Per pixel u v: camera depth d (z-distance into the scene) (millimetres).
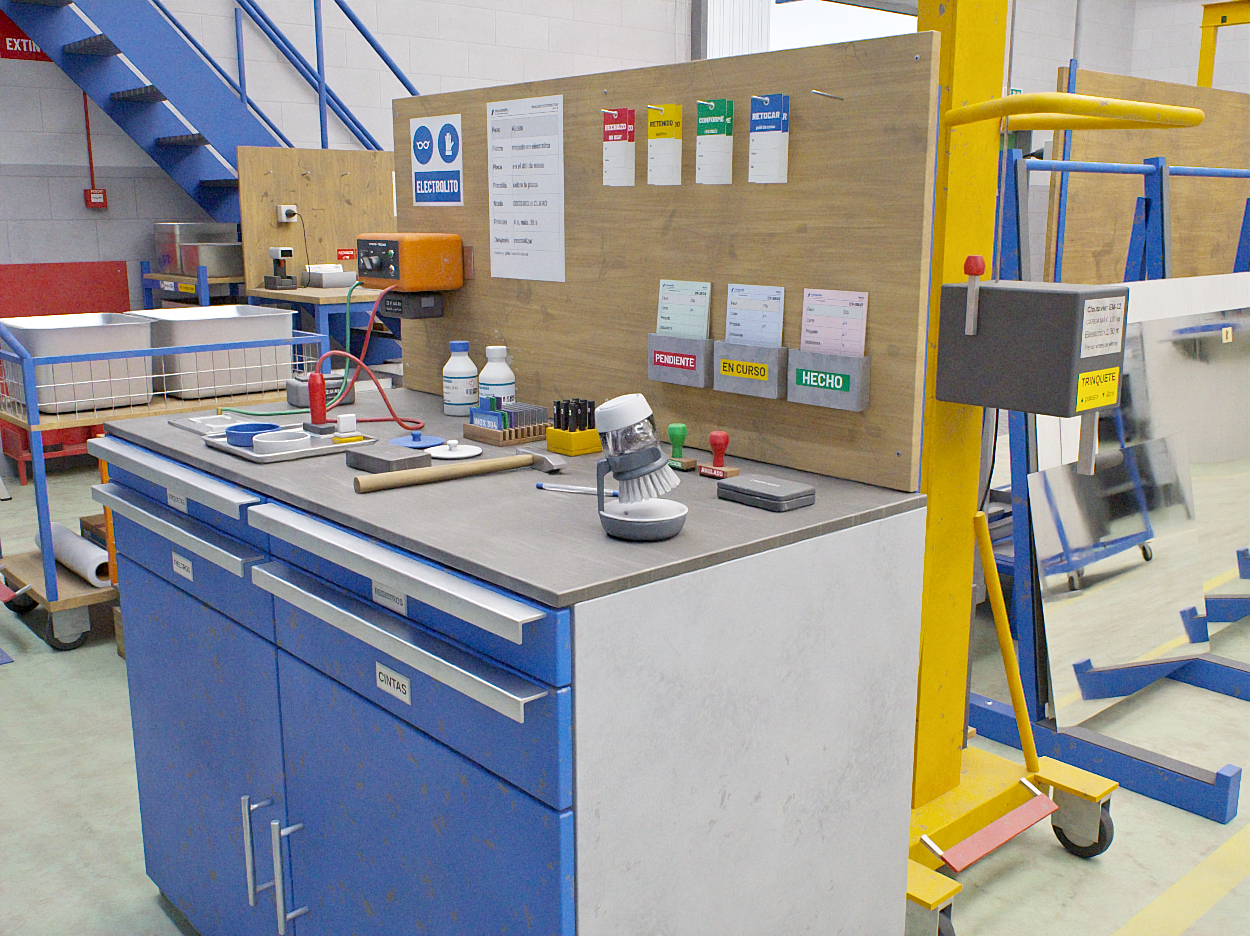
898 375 1513
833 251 1562
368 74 6657
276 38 6219
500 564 1228
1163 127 2027
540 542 1309
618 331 1901
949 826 2198
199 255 5454
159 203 6014
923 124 1435
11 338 3198
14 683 3246
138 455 1889
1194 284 3233
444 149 2188
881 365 1530
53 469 5877
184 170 6002
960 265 2065
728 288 1708
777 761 1405
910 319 1488
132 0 4973
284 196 5431
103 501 1999
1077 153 3287
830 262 1568
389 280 2148
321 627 1527
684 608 1257
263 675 1687
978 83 2016
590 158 1893
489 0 7096
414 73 6844
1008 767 2414
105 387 3476
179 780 2014
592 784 1208
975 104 1847
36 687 3218
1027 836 2452
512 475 1636
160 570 1939
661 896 1305
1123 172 3011
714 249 1720
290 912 1670
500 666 1229
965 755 2467
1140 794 2626
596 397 1965
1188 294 3212
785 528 1365
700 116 1660
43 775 2720
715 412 1765
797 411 1646
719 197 1699
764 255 1651
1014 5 1948
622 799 1240
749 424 1717
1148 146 3548
